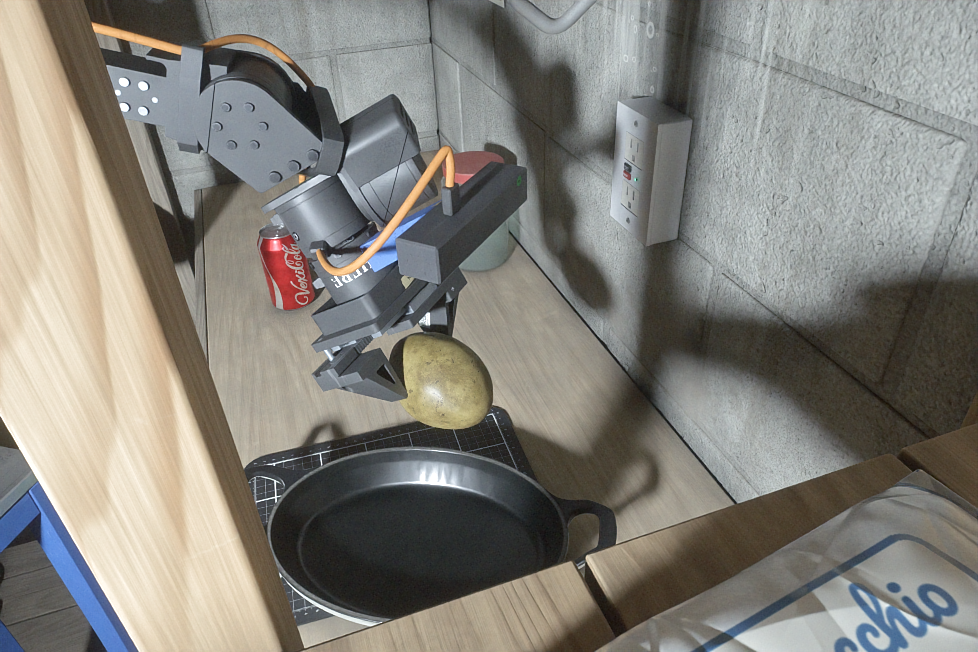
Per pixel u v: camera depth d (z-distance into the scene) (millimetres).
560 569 255
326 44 1345
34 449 164
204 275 1123
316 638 602
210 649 221
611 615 246
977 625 149
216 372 912
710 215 641
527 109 1010
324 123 474
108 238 144
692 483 728
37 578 1588
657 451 767
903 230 447
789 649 147
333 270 447
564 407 831
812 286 536
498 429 801
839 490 280
